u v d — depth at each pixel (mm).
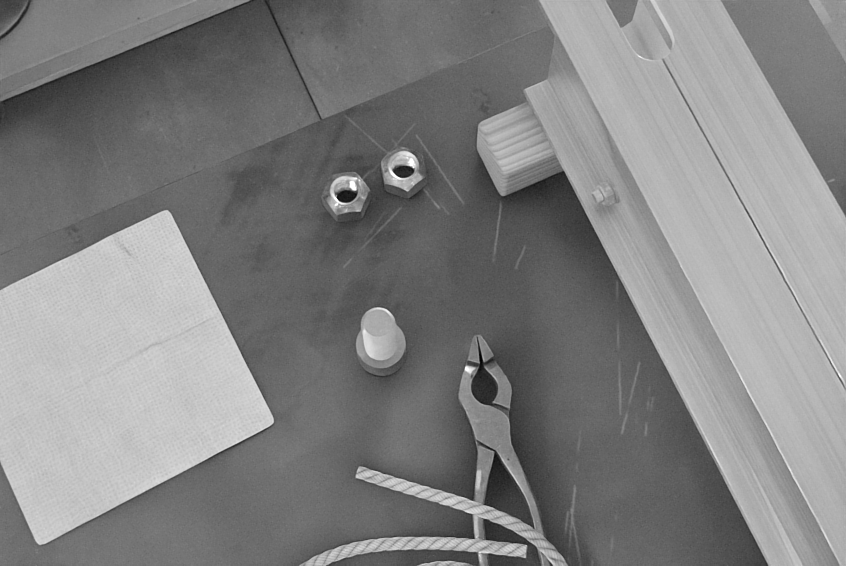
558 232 885
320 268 879
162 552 825
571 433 846
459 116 910
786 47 925
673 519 830
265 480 838
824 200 721
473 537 827
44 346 862
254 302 872
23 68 1348
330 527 829
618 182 813
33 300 871
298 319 868
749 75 743
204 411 849
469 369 833
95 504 833
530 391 854
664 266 794
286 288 875
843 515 673
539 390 854
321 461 841
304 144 905
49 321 867
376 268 879
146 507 833
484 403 852
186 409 850
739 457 796
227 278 877
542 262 879
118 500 833
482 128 865
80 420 848
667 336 818
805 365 695
